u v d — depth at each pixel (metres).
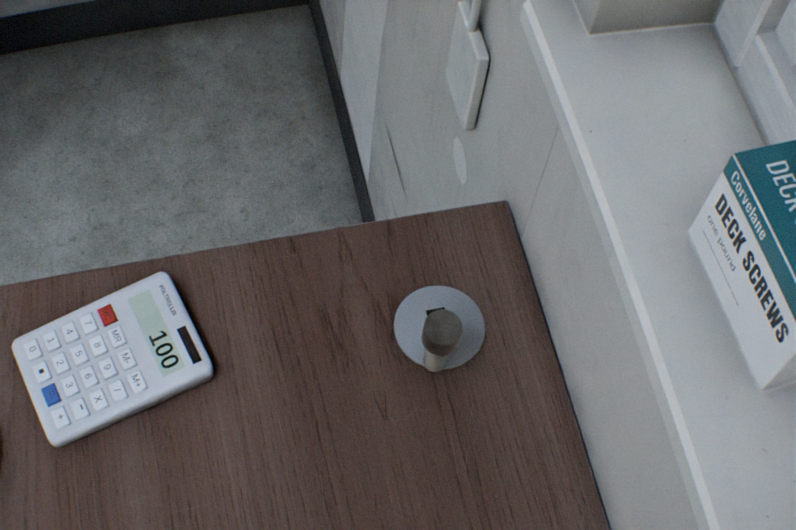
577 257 0.841
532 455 0.882
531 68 0.869
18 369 0.874
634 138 0.701
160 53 1.968
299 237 0.955
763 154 0.599
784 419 0.618
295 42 2.004
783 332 0.585
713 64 0.738
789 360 0.587
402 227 0.969
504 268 0.959
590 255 0.812
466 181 1.134
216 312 0.915
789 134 0.682
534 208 0.926
